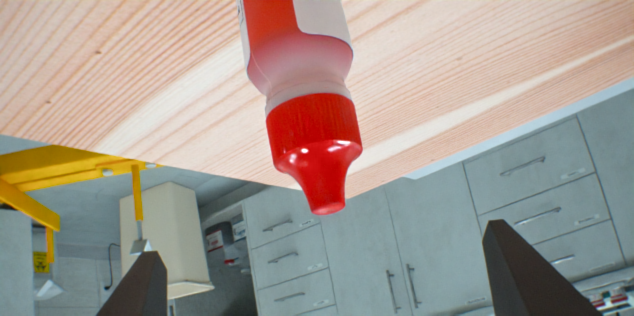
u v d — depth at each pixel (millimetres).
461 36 261
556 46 286
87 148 299
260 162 367
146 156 324
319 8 151
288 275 2512
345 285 2299
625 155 1654
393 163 417
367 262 2246
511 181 1900
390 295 2151
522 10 247
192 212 2732
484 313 1858
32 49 207
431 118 349
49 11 189
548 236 1784
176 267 2483
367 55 263
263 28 151
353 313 2251
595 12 258
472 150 432
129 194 2713
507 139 423
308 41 147
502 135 413
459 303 1957
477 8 240
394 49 262
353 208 2332
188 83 257
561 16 257
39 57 213
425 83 302
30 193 2462
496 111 357
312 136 141
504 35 266
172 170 2528
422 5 231
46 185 1203
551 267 75
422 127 361
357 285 2260
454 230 2017
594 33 278
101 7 194
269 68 150
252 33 154
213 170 364
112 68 232
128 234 2649
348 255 2312
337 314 2302
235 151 342
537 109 367
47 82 231
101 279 3402
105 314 74
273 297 2552
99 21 201
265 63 150
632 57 314
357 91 297
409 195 2165
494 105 347
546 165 1824
